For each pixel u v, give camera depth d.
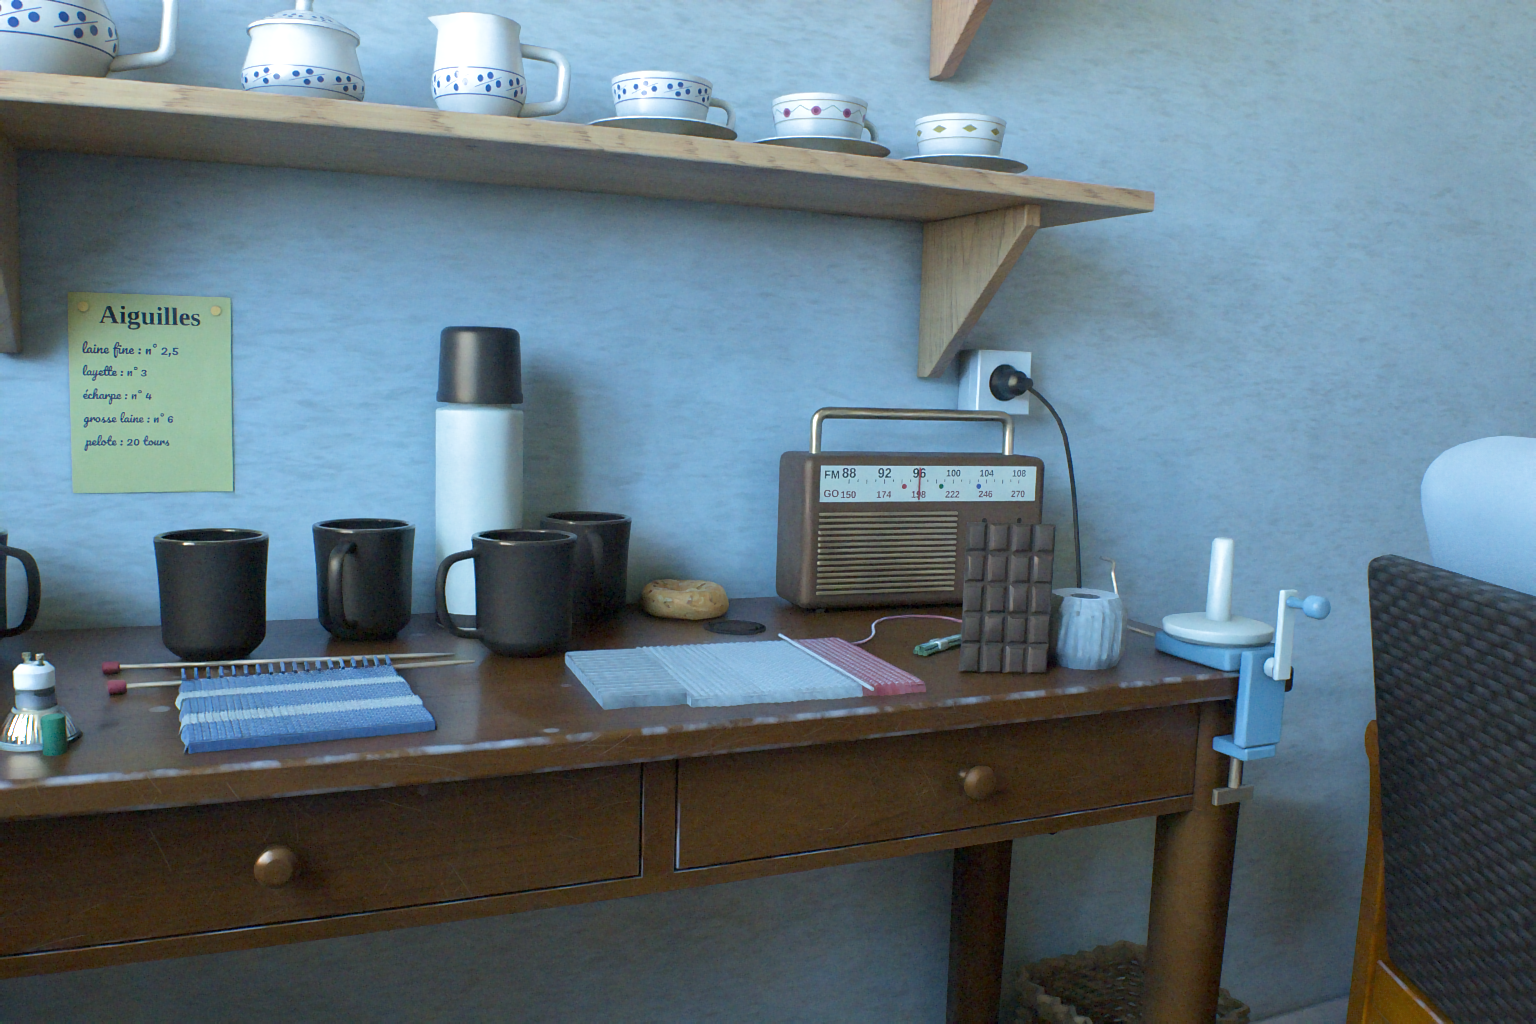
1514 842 1.000
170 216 1.025
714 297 1.233
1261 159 1.501
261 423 1.075
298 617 1.107
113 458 1.028
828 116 1.091
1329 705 1.666
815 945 1.373
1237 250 1.502
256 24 0.923
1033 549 0.960
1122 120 1.409
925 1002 1.446
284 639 1.009
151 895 0.708
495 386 1.043
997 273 1.201
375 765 0.723
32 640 0.971
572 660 0.933
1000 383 1.320
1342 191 1.564
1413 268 1.634
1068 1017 1.331
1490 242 1.693
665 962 1.300
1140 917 1.570
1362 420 1.626
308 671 0.874
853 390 1.309
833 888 1.374
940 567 1.226
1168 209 1.451
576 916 1.252
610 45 1.160
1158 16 1.413
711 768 0.847
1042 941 1.507
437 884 0.778
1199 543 1.532
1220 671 0.996
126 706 0.796
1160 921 1.076
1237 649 0.995
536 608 0.957
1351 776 1.702
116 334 1.018
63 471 1.015
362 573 0.991
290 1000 1.144
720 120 1.213
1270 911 1.669
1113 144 1.408
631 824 0.827
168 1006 1.099
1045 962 1.453
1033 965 1.445
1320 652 1.646
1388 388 1.640
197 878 0.718
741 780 0.857
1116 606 0.989
